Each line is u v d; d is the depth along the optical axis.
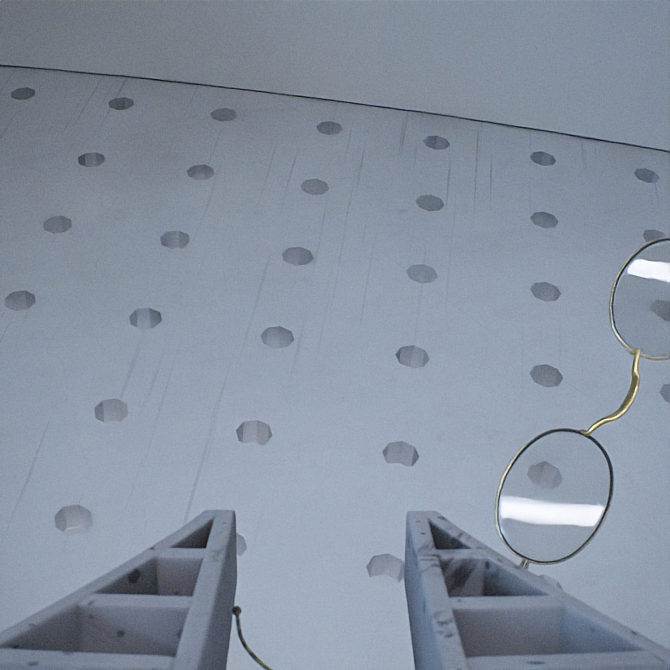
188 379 0.424
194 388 0.421
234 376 0.427
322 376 0.430
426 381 0.433
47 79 0.570
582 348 0.452
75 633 0.123
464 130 0.561
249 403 0.418
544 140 0.561
